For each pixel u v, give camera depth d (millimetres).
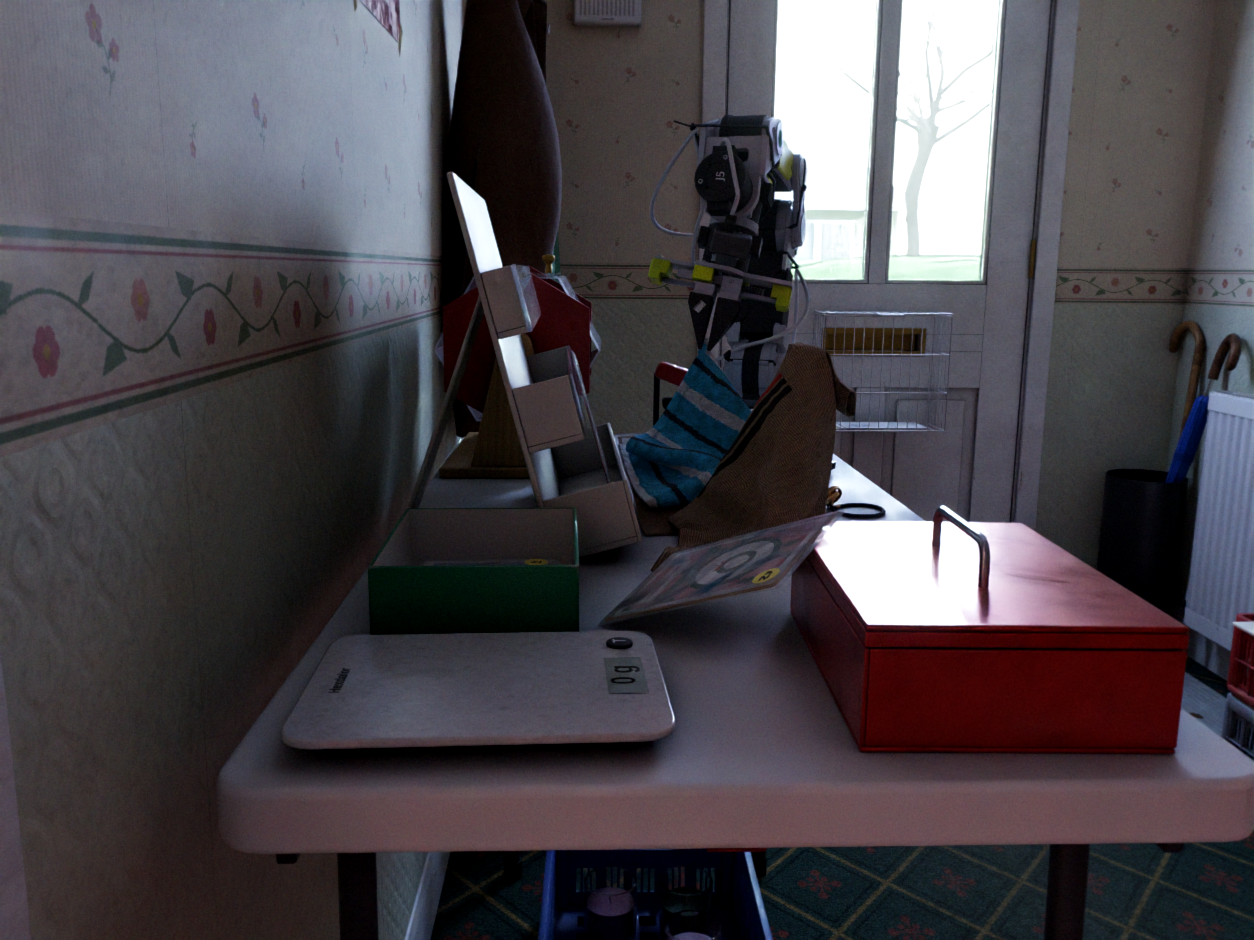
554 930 1611
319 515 960
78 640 501
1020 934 1644
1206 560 2617
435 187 1711
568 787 559
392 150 1325
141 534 573
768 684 698
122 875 550
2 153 435
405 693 632
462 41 1775
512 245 1778
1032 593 646
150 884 586
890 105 2766
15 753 446
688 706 661
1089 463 2964
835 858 1853
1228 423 2527
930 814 566
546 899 1434
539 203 1807
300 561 896
